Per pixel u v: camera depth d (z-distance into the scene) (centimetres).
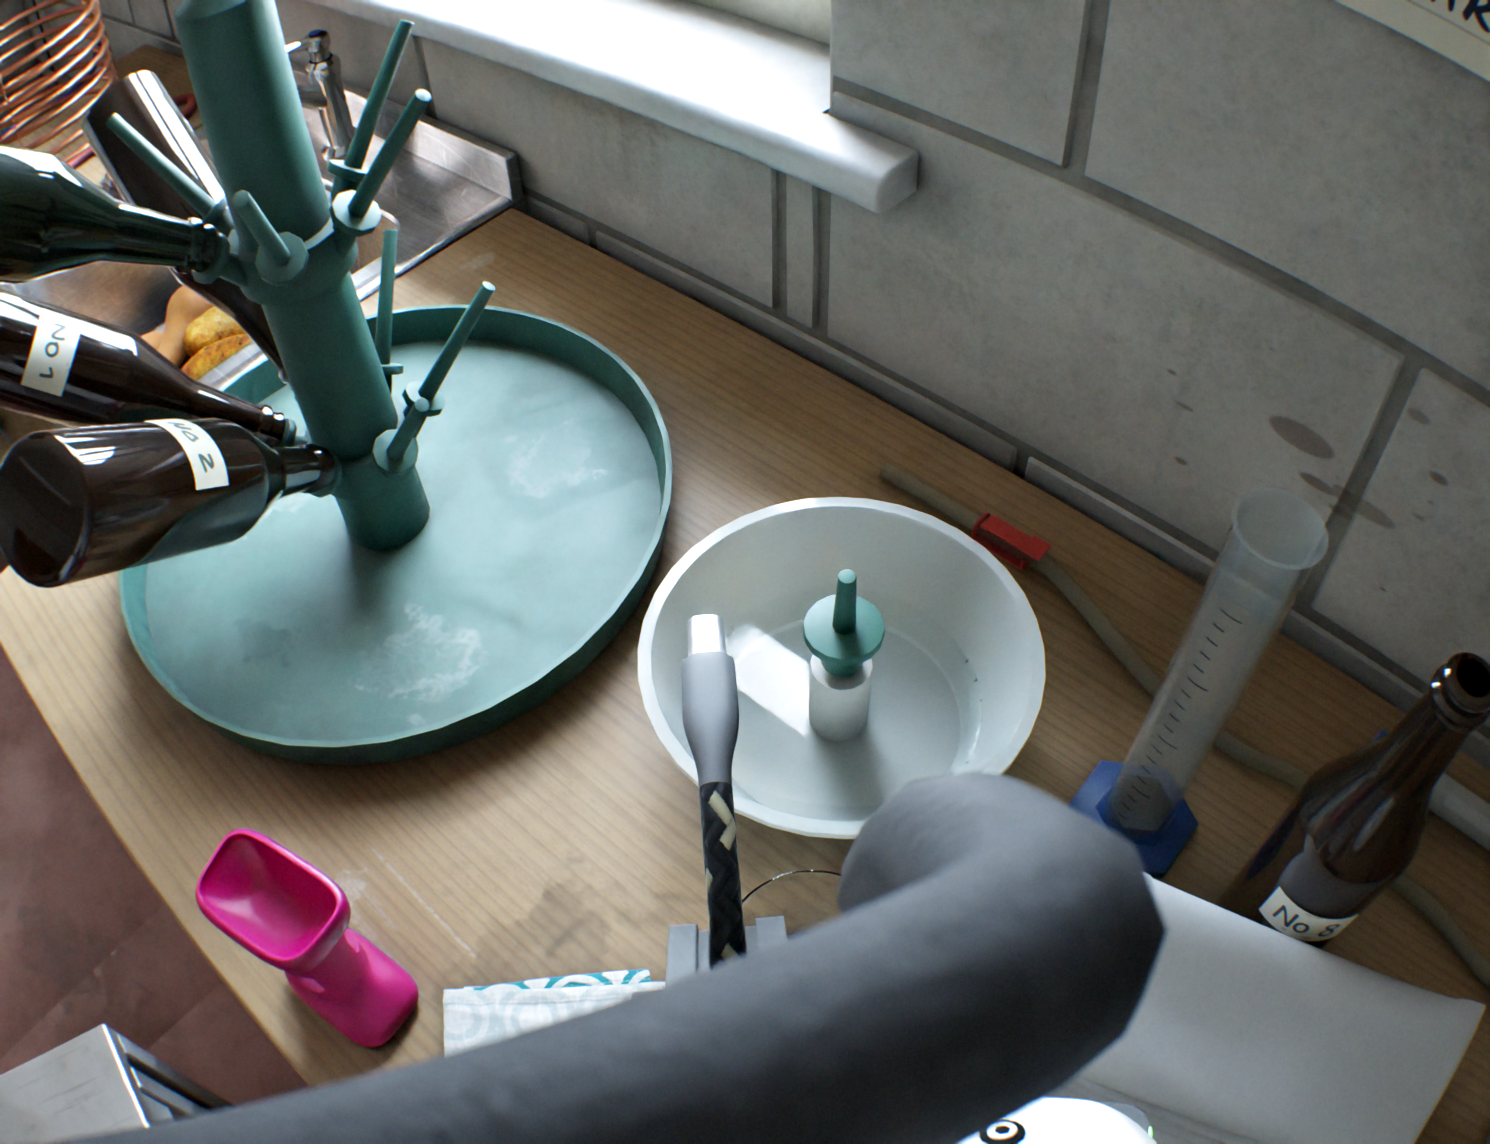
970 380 79.6
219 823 63.1
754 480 79.1
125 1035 137.7
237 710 67.5
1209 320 62.2
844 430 82.0
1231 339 61.9
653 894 60.4
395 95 107.9
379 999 53.9
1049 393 75.1
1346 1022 45.2
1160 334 65.4
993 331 75.1
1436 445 55.4
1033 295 70.6
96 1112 48.5
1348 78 46.2
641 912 59.7
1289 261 55.7
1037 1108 12.3
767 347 87.9
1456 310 49.5
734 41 80.2
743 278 89.8
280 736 66.3
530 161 99.5
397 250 98.6
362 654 70.0
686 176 86.5
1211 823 61.6
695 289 95.2
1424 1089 44.1
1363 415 58.1
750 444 81.3
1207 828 61.4
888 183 68.1
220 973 57.0
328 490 66.5
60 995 140.5
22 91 121.7
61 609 73.6
